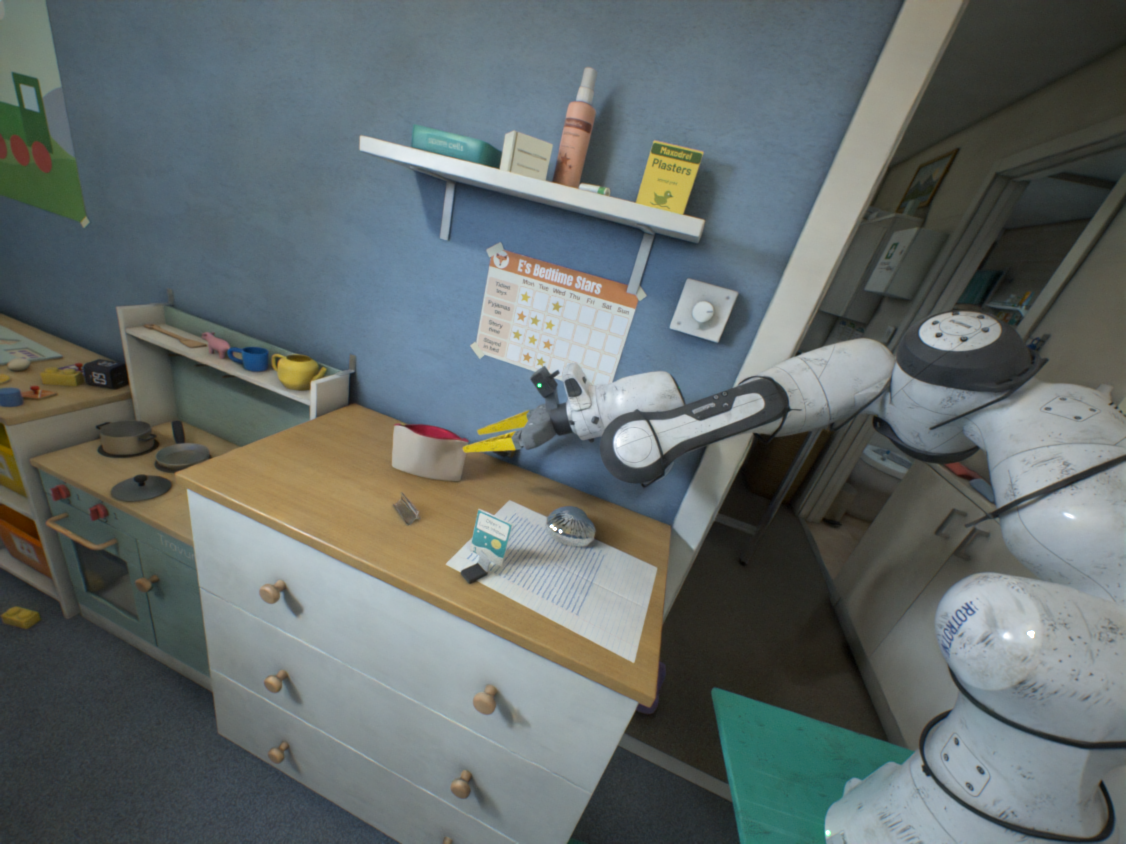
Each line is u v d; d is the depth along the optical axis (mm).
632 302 771
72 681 1043
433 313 901
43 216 1157
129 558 992
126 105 960
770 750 560
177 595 981
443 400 965
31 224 1182
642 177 704
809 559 2344
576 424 696
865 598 1614
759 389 570
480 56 717
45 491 1024
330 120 831
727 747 550
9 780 869
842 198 623
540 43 685
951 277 2138
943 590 1281
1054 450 409
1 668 1032
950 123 2404
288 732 848
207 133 922
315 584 663
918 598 1364
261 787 953
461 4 701
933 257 2247
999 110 2144
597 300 789
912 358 496
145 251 1088
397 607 623
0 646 1072
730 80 629
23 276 1266
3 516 1183
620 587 680
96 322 1235
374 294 928
